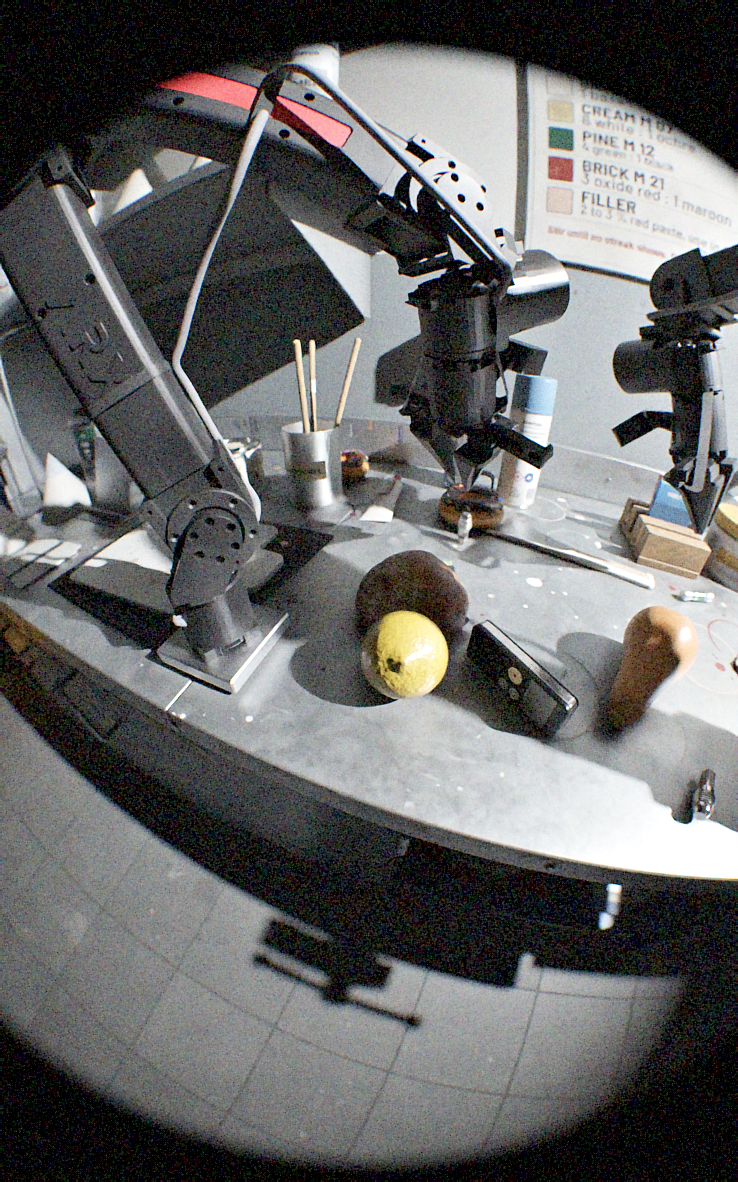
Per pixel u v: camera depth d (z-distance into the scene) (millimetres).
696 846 162
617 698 235
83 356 125
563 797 204
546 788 210
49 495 526
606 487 571
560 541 463
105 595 356
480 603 358
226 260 531
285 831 500
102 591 354
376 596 298
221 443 226
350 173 114
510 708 261
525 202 346
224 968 635
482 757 231
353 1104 377
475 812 201
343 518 503
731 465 265
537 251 180
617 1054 390
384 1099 389
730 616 342
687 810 183
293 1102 370
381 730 248
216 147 93
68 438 796
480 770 223
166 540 205
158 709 260
